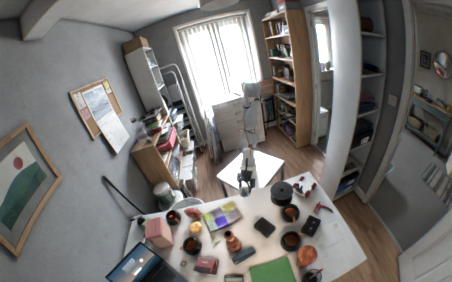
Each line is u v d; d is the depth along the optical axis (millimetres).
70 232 534
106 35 1213
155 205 1615
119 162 1218
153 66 1858
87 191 775
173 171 1755
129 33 1795
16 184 293
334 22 722
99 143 1012
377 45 666
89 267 541
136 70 1697
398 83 629
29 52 358
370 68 779
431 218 580
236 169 1410
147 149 1411
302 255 508
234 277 629
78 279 425
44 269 271
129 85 1673
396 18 387
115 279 550
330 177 1414
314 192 927
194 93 2627
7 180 245
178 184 1758
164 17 1835
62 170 617
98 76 1091
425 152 1197
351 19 571
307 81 1820
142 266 675
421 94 1188
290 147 2476
